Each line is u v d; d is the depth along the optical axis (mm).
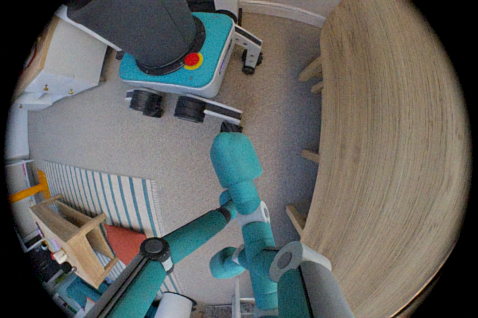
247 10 543
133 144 695
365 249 150
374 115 165
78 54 303
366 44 140
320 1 367
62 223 465
